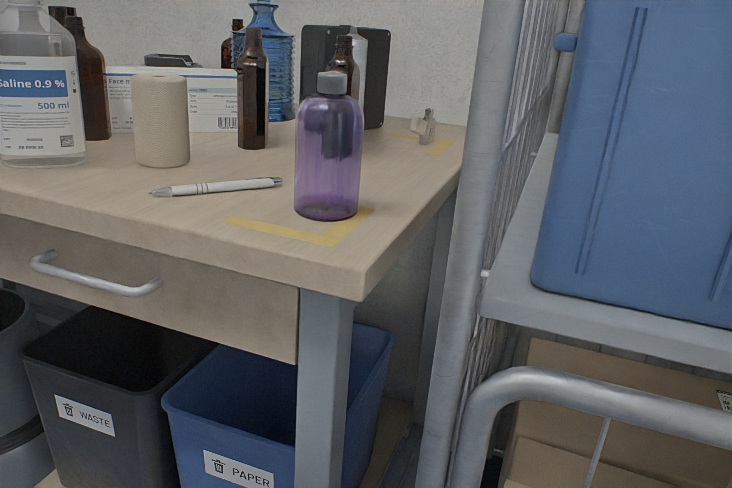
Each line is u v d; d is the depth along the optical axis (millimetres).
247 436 736
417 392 1204
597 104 327
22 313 1186
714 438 329
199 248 487
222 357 926
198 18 1172
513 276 399
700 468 767
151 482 881
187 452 802
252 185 597
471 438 389
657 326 346
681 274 343
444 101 1055
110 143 739
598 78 322
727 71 299
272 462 747
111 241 568
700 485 742
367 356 1033
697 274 340
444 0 994
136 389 1153
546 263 370
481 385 381
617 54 314
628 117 323
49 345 924
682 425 333
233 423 995
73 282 609
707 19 294
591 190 344
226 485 801
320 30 806
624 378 957
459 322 362
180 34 1200
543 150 803
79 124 618
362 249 474
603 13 310
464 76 1027
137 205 531
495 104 309
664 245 340
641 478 682
